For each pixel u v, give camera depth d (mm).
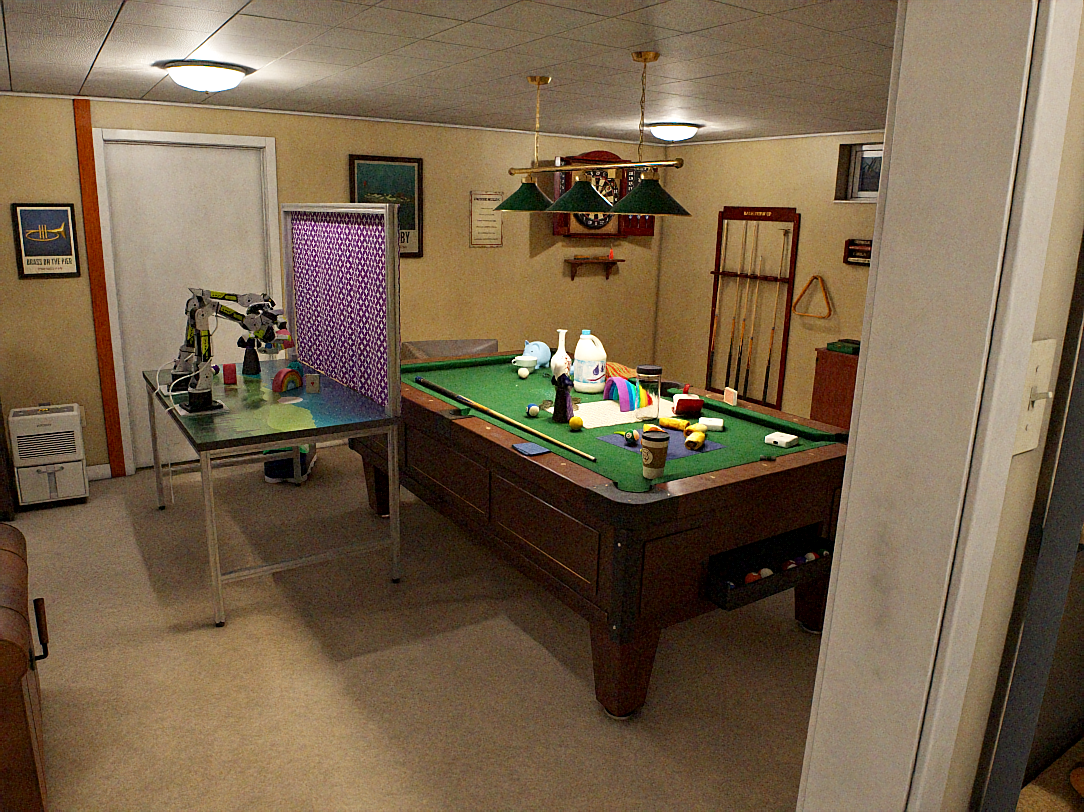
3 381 4206
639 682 2497
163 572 3448
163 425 4810
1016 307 676
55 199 4158
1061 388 800
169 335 4716
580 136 5925
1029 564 853
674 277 6535
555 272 6095
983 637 826
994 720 901
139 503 4237
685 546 2370
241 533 3893
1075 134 702
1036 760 1026
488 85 3661
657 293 6730
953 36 677
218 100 4307
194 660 2784
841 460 2717
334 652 2872
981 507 722
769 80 3291
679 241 6436
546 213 5931
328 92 3976
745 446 2950
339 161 4979
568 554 2479
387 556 3688
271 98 4220
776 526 2617
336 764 2283
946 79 688
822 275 5313
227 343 4920
